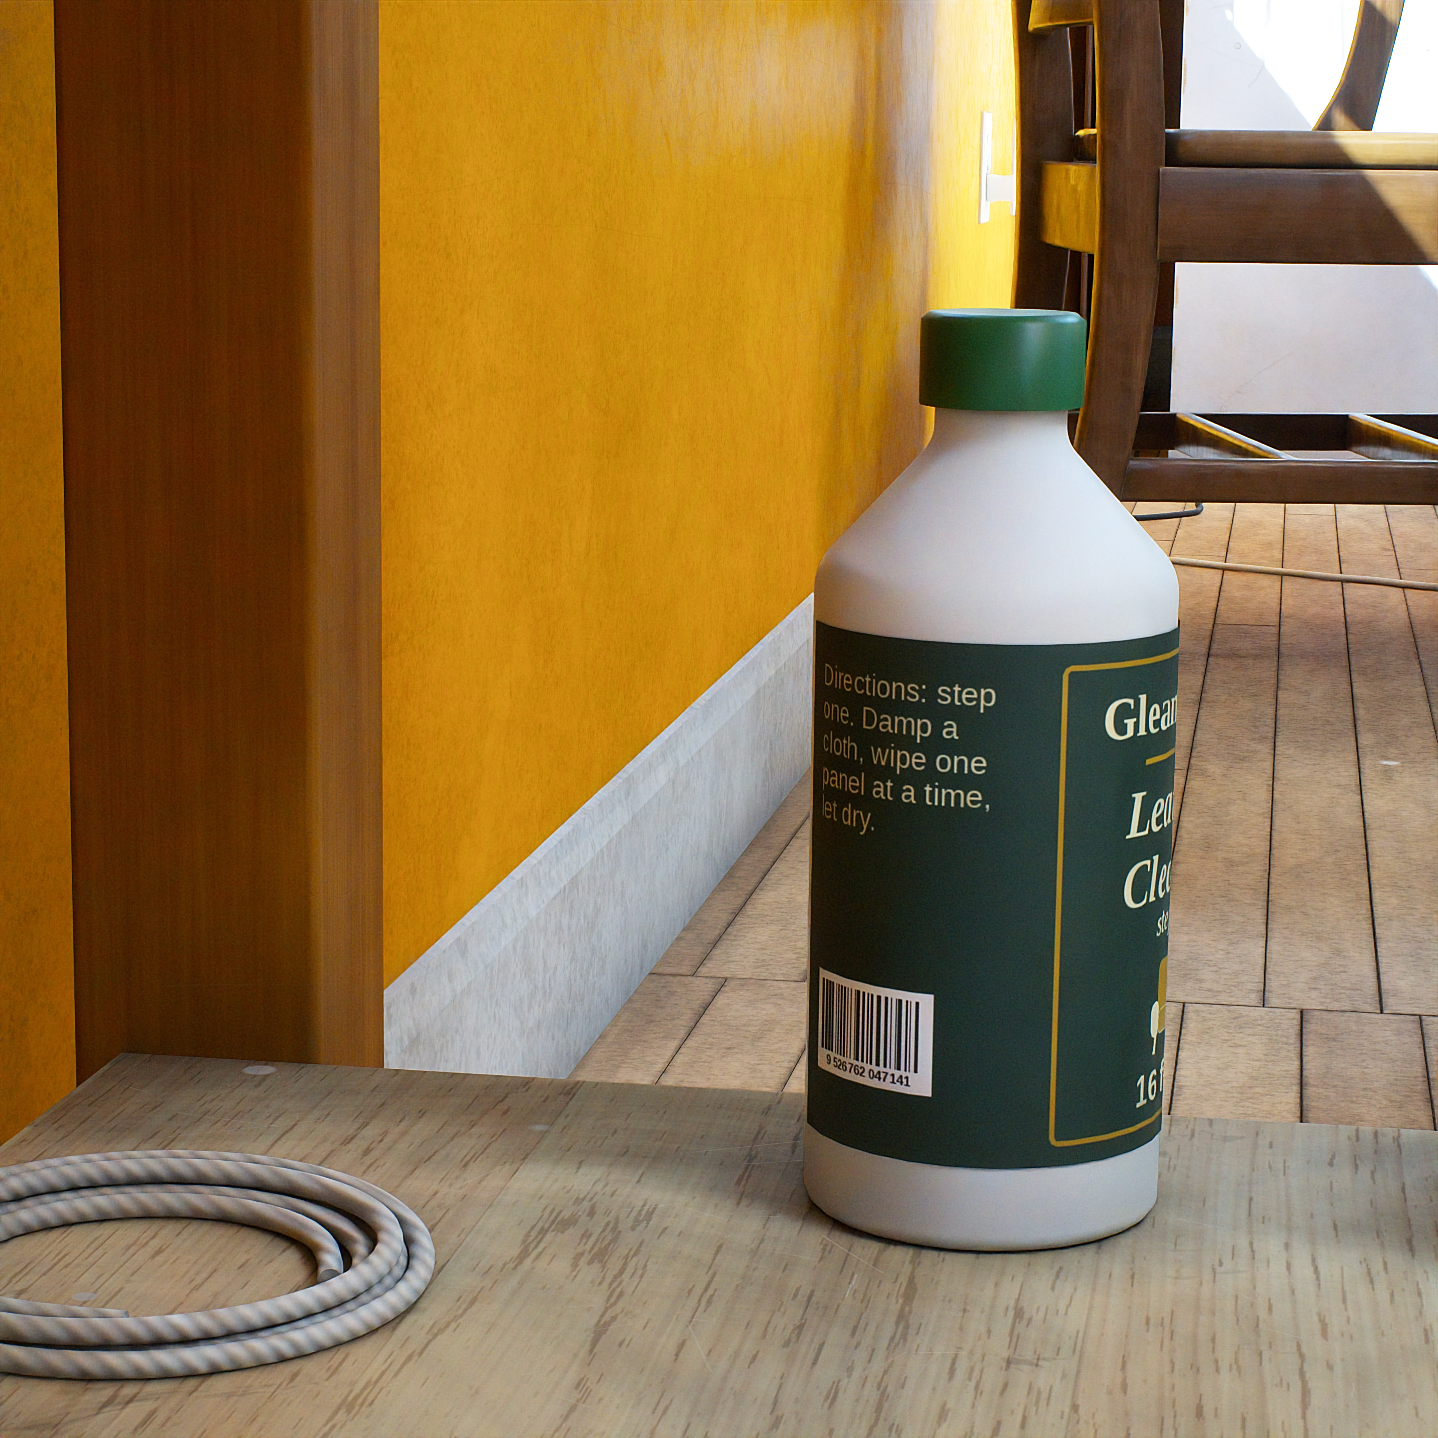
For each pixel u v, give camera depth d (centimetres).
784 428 220.8
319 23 74.8
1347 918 190.7
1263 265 439.8
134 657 77.2
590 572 160.8
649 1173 70.2
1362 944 184.6
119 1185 67.7
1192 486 262.4
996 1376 59.0
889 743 64.2
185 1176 67.5
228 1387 58.0
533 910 148.2
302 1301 59.8
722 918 188.6
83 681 77.5
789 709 223.1
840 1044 66.1
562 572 154.6
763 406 211.6
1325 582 335.0
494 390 139.9
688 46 180.7
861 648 64.4
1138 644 64.2
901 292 283.3
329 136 75.9
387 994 126.1
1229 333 442.0
